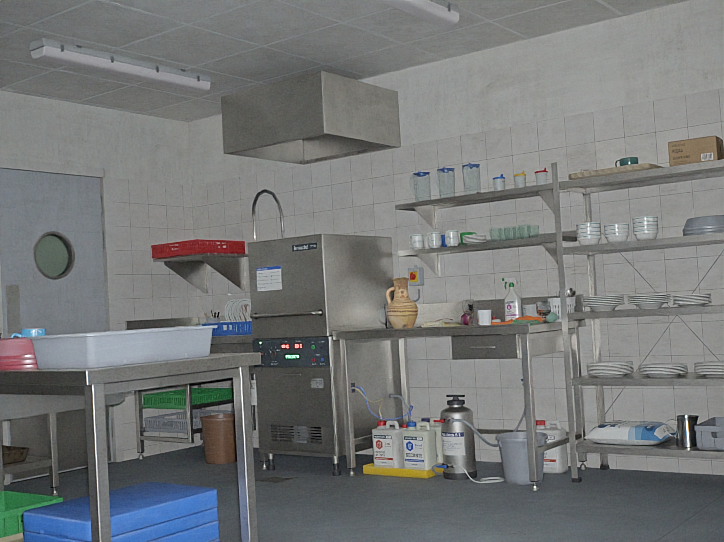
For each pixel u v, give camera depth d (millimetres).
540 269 5572
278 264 5808
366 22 5116
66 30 4946
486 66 5789
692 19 5019
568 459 5464
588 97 5383
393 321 5415
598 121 5347
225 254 6826
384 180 6265
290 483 5427
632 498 4496
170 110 6987
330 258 5646
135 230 6923
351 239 5831
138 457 6729
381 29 5261
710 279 4967
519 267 5657
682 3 5051
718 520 3964
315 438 6041
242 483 3035
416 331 5225
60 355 2683
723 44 4921
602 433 4957
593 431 4995
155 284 7042
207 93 6526
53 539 2772
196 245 6633
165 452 6994
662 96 5121
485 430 5713
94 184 6650
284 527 4315
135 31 5035
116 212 6792
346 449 5567
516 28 5388
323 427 5610
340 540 4010
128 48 5341
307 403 5686
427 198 6057
